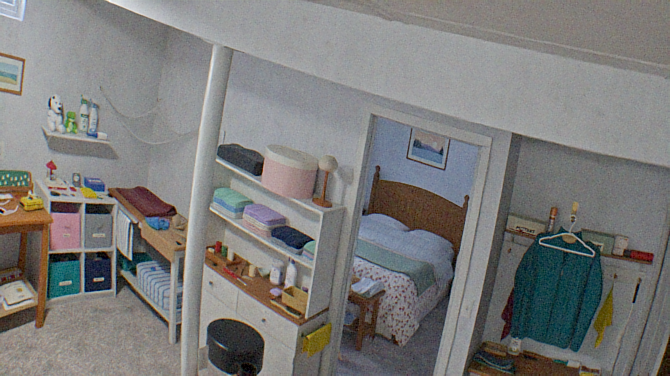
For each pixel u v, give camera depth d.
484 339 3.296
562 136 1.307
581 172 3.285
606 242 2.993
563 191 3.308
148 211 3.487
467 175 6.590
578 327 2.877
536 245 3.113
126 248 3.271
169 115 4.078
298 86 3.599
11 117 2.581
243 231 3.546
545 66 1.360
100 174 3.503
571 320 2.898
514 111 1.371
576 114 1.304
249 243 3.508
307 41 1.665
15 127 2.615
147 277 3.315
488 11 0.991
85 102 3.275
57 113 2.951
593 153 3.277
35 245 2.671
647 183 3.085
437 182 6.726
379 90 1.535
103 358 2.428
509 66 1.399
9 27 2.550
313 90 3.545
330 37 1.633
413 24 1.526
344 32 1.617
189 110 3.986
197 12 1.892
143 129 4.017
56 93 3.031
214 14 1.852
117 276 3.604
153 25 4.066
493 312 3.317
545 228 3.305
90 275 3.003
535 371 2.867
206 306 3.120
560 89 1.333
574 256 3.009
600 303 3.037
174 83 4.112
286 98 3.621
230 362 2.191
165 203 3.755
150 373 2.567
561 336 2.908
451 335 2.850
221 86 1.885
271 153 3.132
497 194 2.938
